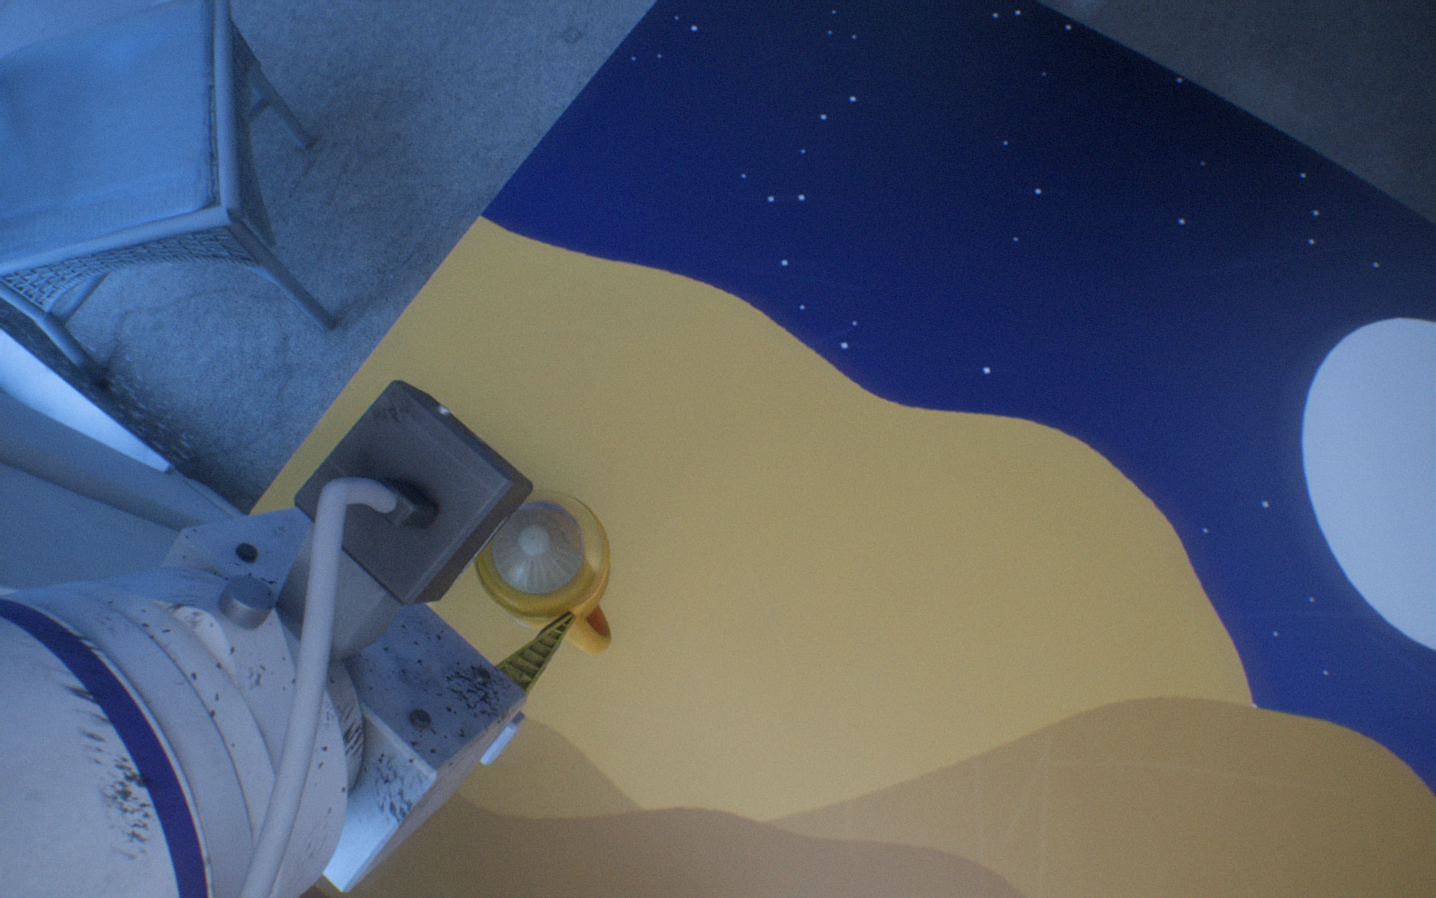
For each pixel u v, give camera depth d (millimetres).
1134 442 631
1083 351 653
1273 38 1944
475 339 643
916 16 752
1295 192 708
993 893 533
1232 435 635
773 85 723
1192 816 549
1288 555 607
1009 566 600
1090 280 673
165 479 1328
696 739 559
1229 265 682
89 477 956
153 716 146
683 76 723
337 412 622
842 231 680
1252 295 674
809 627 583
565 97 1814
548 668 571
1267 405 644
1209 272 679
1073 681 576
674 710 564
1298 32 1956
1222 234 691
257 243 1344
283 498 601
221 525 240
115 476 1041
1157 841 544
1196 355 655
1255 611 593
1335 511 618
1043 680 576
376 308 1650
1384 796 553
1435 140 1874
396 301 1656
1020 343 654
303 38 1856
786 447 623
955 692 572
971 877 536
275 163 1749
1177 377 649
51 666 136
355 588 207
